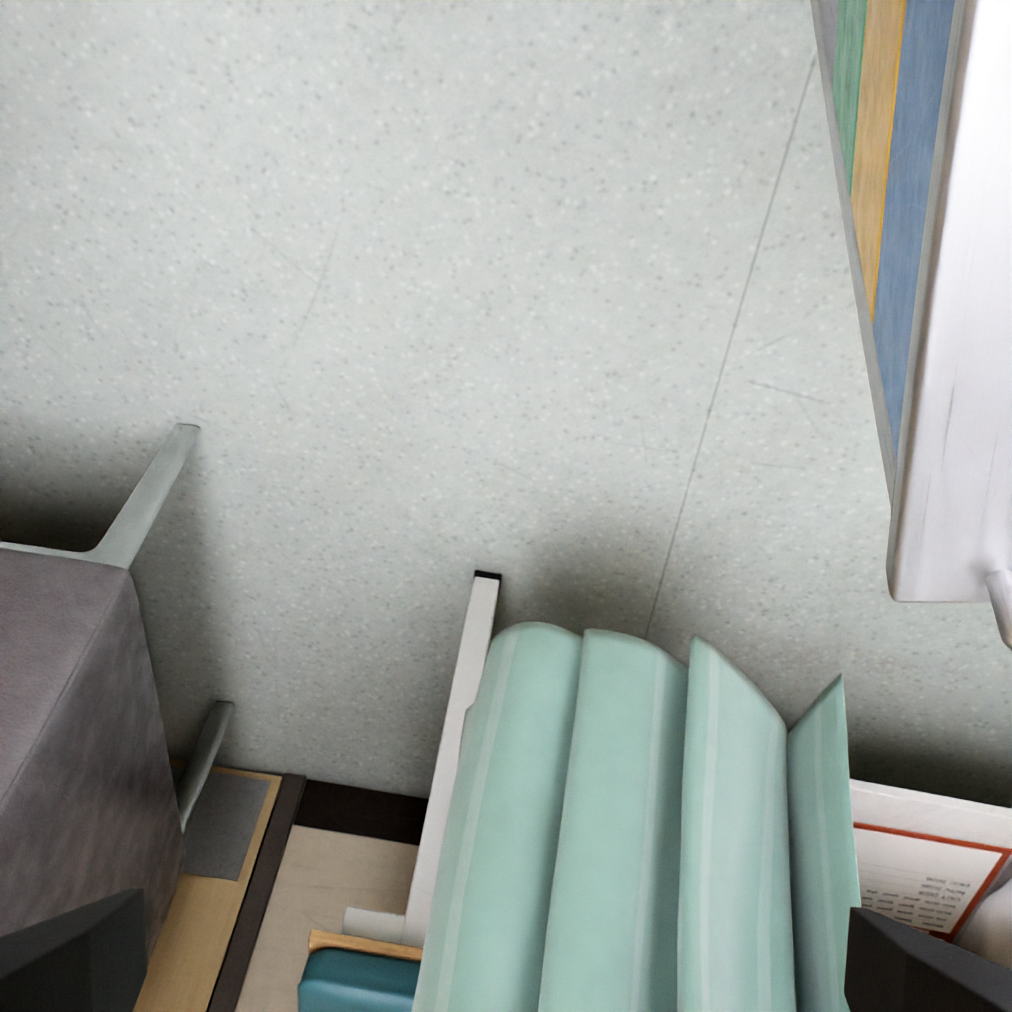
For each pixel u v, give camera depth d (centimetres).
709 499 159.2
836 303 135.8
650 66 120.2
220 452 166.1
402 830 215.4
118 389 160.7
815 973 118.6
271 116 129.8
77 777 131.7
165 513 176.6
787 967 117.5
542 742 121.7
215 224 140.3
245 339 151.5
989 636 169.7
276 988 193.2
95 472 172.5
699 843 112.4
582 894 106.9
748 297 136.8
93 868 142.0
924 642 172.4
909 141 40.2
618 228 133.0
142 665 148.5
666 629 178.6
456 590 179.3
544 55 120.9
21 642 130.3
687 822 113.2
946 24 33.9
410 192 133.6
